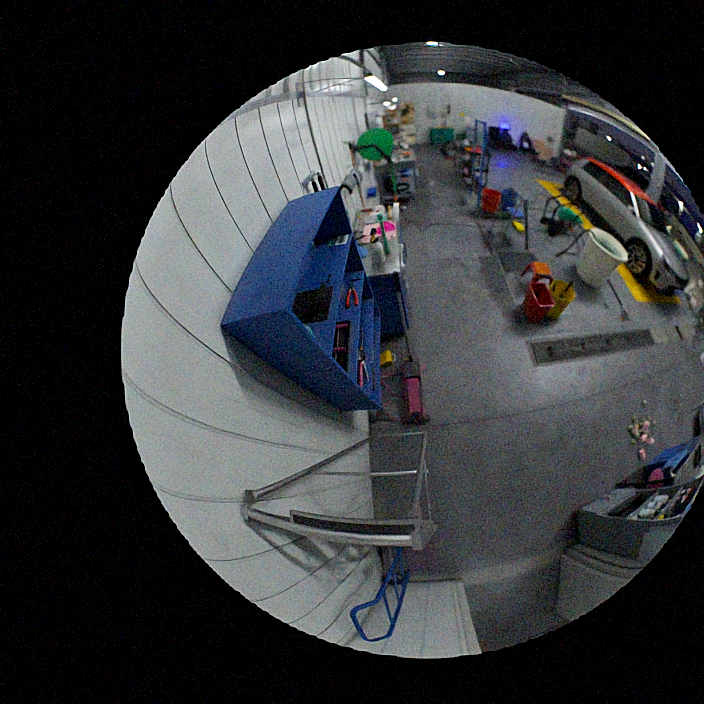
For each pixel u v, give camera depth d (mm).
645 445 1529
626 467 1473
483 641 574
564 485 1519
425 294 2506
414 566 1268
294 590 322
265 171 504
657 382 1845
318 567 551
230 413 434
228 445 394
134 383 100
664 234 2126
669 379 1833
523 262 2731
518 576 1134
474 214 3324
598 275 2324
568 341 2174
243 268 516
